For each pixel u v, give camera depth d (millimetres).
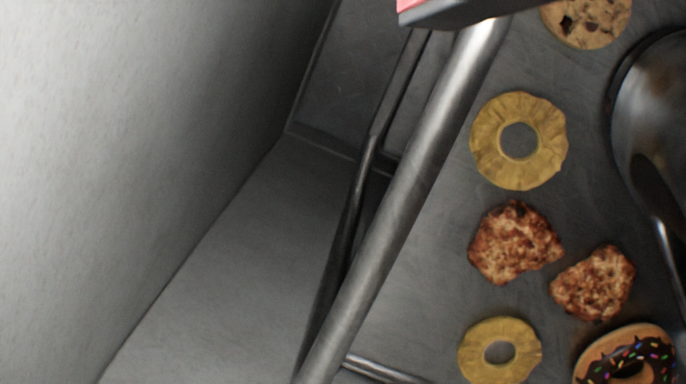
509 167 455
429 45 1053
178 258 687
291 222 923
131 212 429
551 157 447
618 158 409
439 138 345
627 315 492
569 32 407
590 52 419
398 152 1133
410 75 1073
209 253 760
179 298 656
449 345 526
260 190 980
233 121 678
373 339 534
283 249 842
